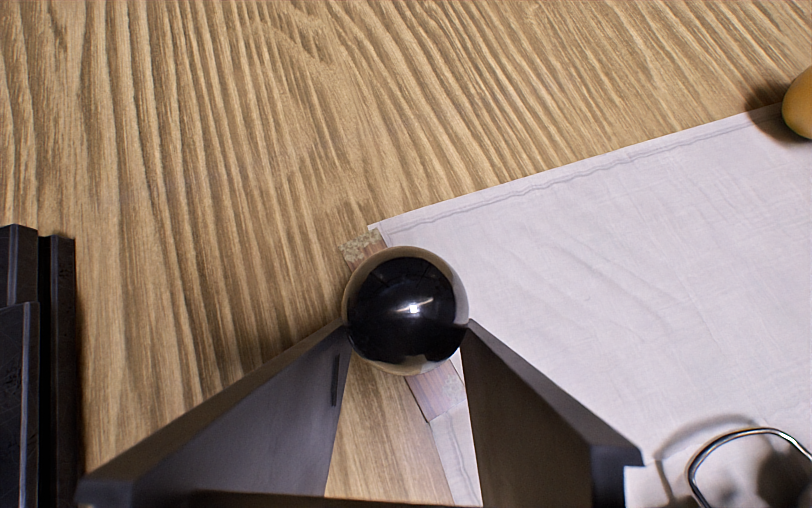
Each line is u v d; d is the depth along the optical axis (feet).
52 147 0.640
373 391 0.506
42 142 0.644
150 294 0.552
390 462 0.477
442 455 0.478
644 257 0.569
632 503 0.460
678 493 0.463
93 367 0.517
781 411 0.496
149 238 0.583
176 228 0.589
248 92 0.682
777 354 0.521
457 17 0.748
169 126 0.656
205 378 0.512
